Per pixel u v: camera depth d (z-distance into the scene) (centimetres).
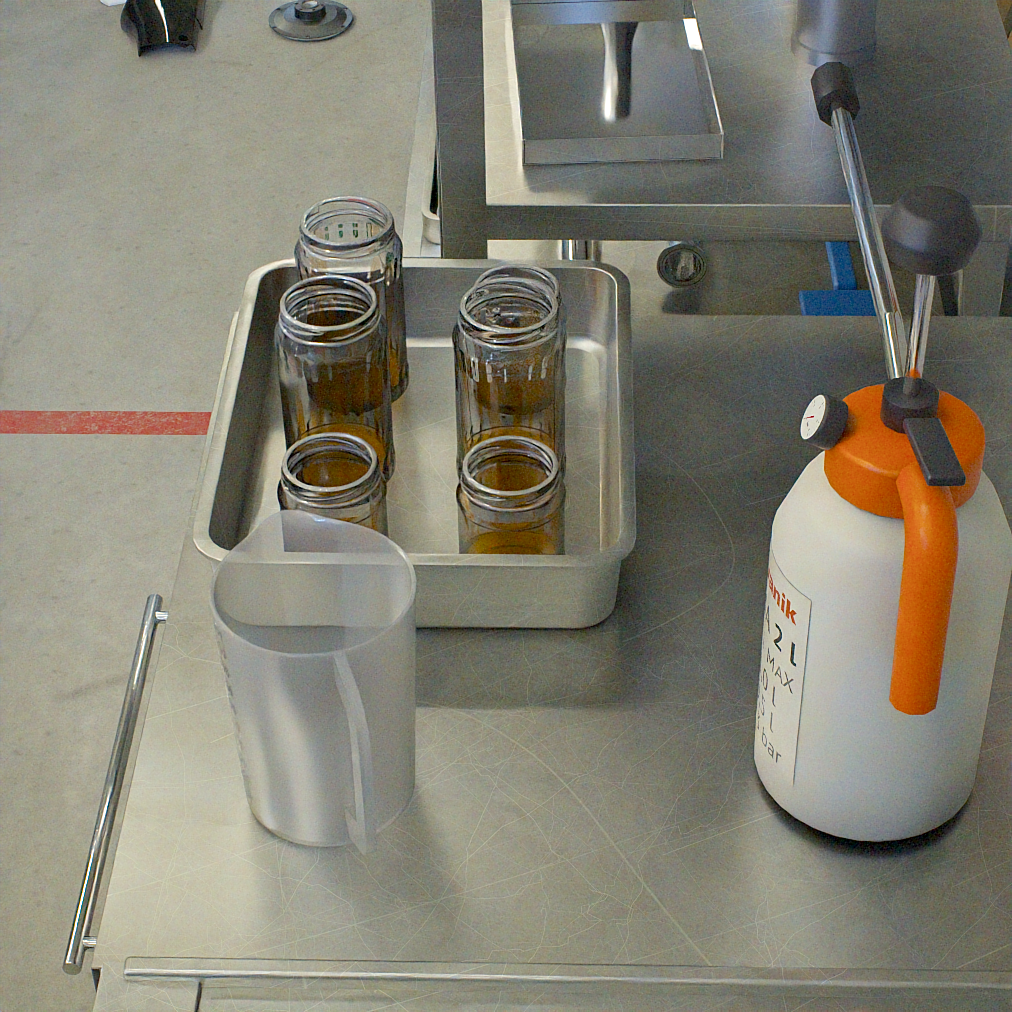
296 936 117.0
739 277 214.5
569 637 134.4
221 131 349.0
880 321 114.3
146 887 119.7
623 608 136.4
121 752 149.8
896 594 109.8
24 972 221.3
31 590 265.7
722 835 121.9
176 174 339.2
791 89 173.7
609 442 147.6
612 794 124.4
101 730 247.3
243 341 147.7
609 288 153.7
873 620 110.5
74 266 319.9
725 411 151.7
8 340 305.9
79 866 231.9
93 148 345.6
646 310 210.4
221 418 141.2
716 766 126.0
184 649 134.2
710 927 117.0
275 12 377.7
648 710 129.5
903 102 171.9
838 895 118.5
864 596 110.2
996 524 111.5
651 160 165.5
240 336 148.1
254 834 122.6
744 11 184.0
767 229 162.0
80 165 341.7
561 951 115.9
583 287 154.9
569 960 115.5
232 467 140.8
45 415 292.4
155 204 332.6
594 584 131.9
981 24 181.5
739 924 117.1
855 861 120.3
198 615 136.5
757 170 164.4
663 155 165.3
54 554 270.7
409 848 121.6
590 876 119.8
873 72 175.6
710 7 184.6
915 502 103.7
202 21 375.6
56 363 301.5
